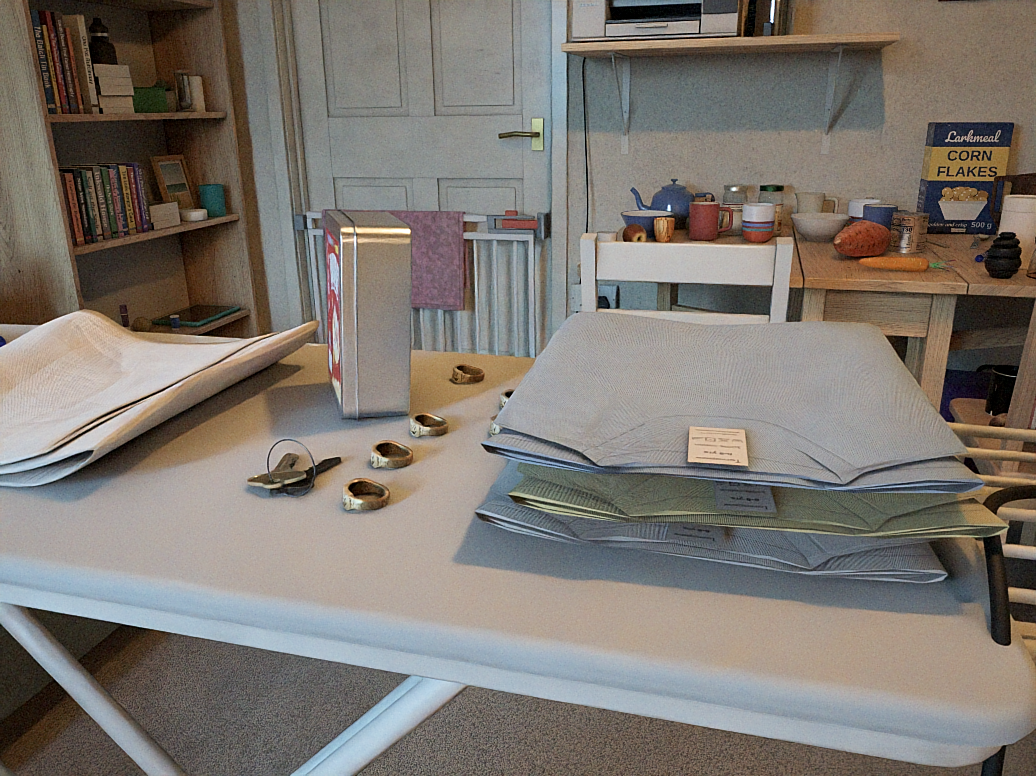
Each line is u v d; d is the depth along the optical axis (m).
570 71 2.519
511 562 0.356
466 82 2.701
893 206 2.099
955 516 0.328
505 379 0.596
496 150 2.739
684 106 2.462
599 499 0.353
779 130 2.412
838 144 2.382
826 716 0.278
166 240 2.877
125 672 1.701
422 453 0.471
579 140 2.576
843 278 1.711
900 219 1.971
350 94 2.820
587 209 2.589
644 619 0.315
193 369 0.561
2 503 0.418
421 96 2.751
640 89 2.481
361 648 0.333
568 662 0.300
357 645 0.333
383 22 2.713
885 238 1.918
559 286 2.724
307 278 3.032
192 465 0.459
